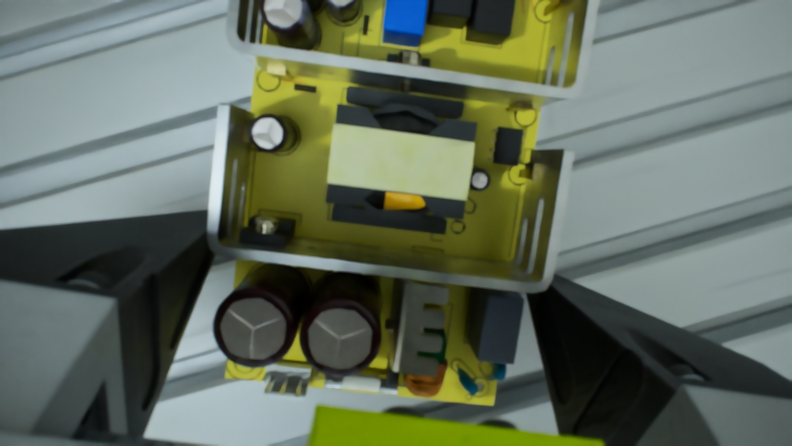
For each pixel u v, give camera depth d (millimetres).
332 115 136
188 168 139
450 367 146
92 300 65
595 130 155
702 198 147
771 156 147
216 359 158
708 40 142
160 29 146
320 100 135
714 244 149
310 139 136
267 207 138
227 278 143
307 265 112
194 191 140
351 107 112
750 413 75
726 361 96
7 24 133
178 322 104
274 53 106
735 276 151
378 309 125
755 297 152
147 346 86
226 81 137
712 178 147
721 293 151
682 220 149
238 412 148
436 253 137
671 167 146
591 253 160
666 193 147
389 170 114
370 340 114
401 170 114
